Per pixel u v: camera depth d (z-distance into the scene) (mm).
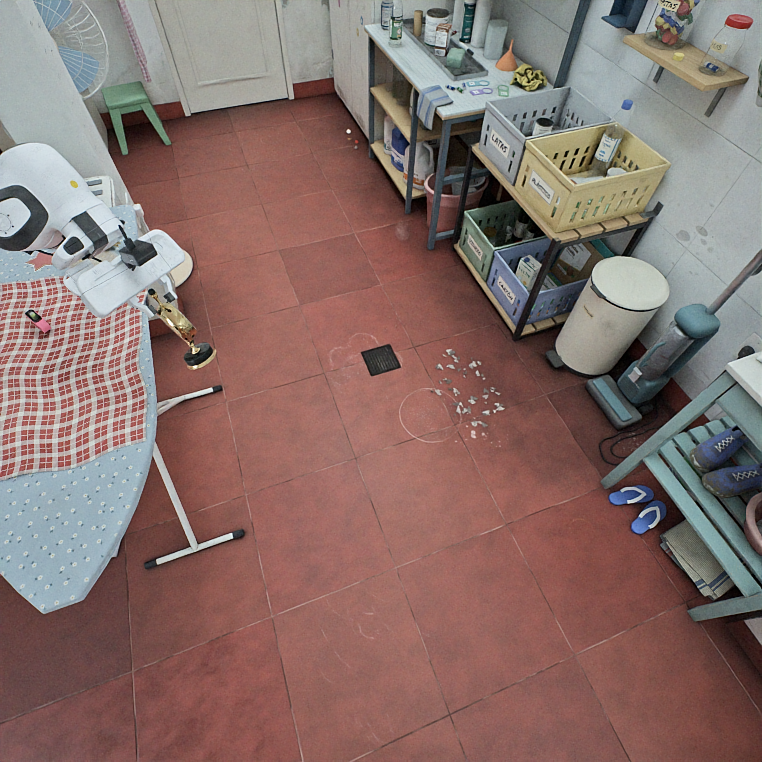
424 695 1402
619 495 1754
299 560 1620
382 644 1477
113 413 966
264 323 2239
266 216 2710
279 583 1576
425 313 2286
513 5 2206
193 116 3356
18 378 1013
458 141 3011
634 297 1690
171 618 1513
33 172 715
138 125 3277
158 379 2047
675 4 1365
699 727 1364
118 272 803
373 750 1327
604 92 1857
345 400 1995
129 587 1564
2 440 928
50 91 1313
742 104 1399
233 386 2030
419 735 1347
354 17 2693
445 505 1736
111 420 956
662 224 1778
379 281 2412
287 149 3119
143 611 1524
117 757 1312
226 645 1471
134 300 821
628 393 1910
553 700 1398
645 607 1545
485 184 2460
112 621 1506
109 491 871
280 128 3273
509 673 1436
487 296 2357
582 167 1910
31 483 878
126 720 1360
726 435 1485
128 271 812
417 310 2297
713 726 1366
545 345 2179
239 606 1535
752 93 1365
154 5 2812
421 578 1590
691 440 1568
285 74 3370
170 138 3184
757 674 1441
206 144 3145
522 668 1444
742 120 1411
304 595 1556
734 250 1546
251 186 2875
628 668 1446
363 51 2712
